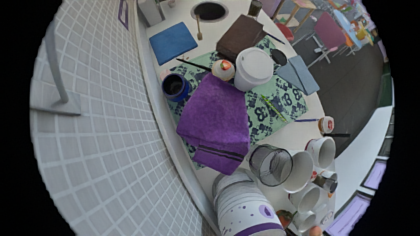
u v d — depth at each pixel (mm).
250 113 341
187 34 367
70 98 59
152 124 244
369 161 449
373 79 1387
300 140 330
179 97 300
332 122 290
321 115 341
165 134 256
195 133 280
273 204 299
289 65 359
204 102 290
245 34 305
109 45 152
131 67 229
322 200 288
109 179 80
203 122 289
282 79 356
